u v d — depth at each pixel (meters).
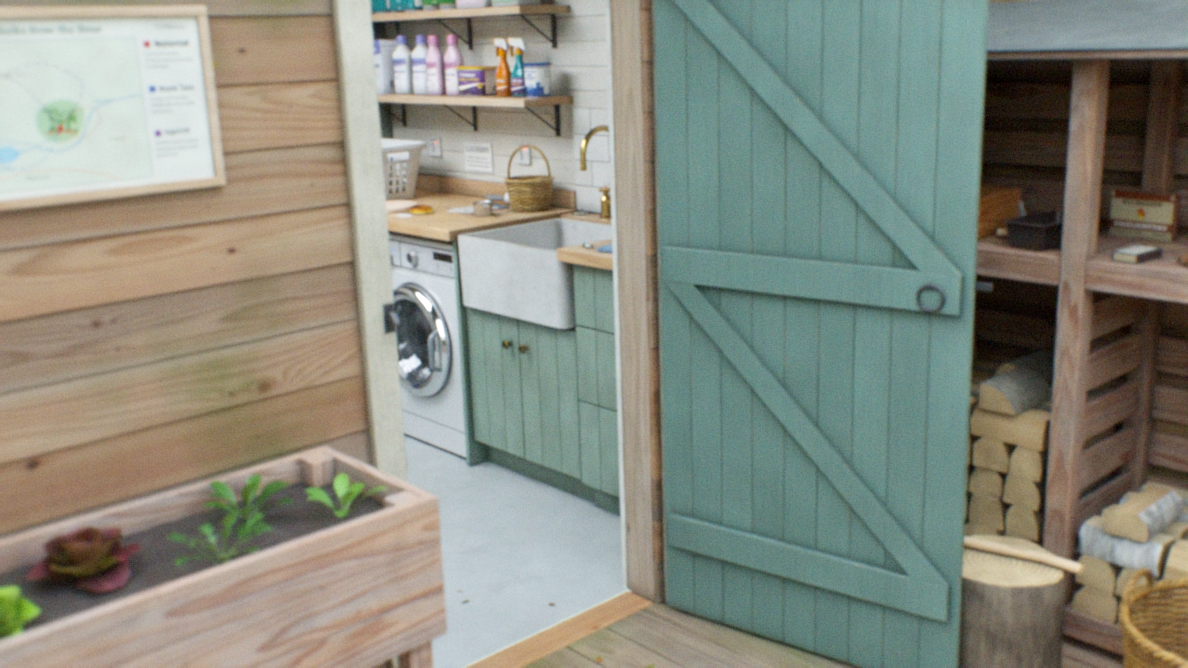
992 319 3.565
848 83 2.658
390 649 2.133
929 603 2.795
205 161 2.237
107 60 2.087
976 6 2.450
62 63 2.037
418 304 4.487
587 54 4.452
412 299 4.512
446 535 3.873
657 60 2.955
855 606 2.944
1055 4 3.189
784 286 2.851
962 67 2.495
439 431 4.640
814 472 2.933
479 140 5.050
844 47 2.646
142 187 2.155
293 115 2.355
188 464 2.320
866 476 2.846
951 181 2.562
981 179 3.505
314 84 2.378
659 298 3.147
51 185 2.056
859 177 2.673
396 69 5.144
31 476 2.122
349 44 2.382
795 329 2.878
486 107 4.971
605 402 3.825
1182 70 3.039
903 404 2.745
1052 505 3.016
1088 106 2.754
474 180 5.094
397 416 2.605
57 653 1.720
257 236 2.346
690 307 3.036
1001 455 3.114
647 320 3.171
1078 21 2.930
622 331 3.253
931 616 2.800
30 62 2.002
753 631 3.157
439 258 4.399
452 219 4.484
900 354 2.722
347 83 2.392
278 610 1.961
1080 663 2.984
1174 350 3.183
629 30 3.014
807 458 2.937
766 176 2.836
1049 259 2.900
